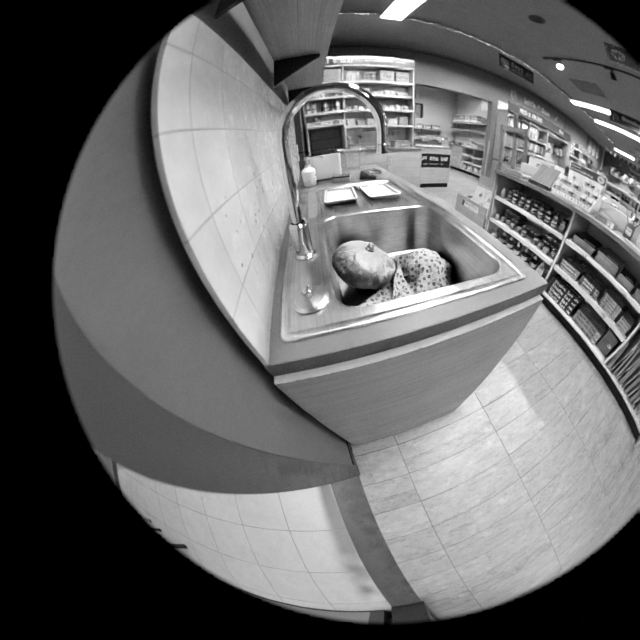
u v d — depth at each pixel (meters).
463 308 0.333
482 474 0.679
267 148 0.397
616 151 3.333
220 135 0.156
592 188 0.907
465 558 0.293
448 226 0.597
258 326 0.253
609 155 4.192
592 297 1.038
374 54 1.953
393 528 0.497
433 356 0.352
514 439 0.790
